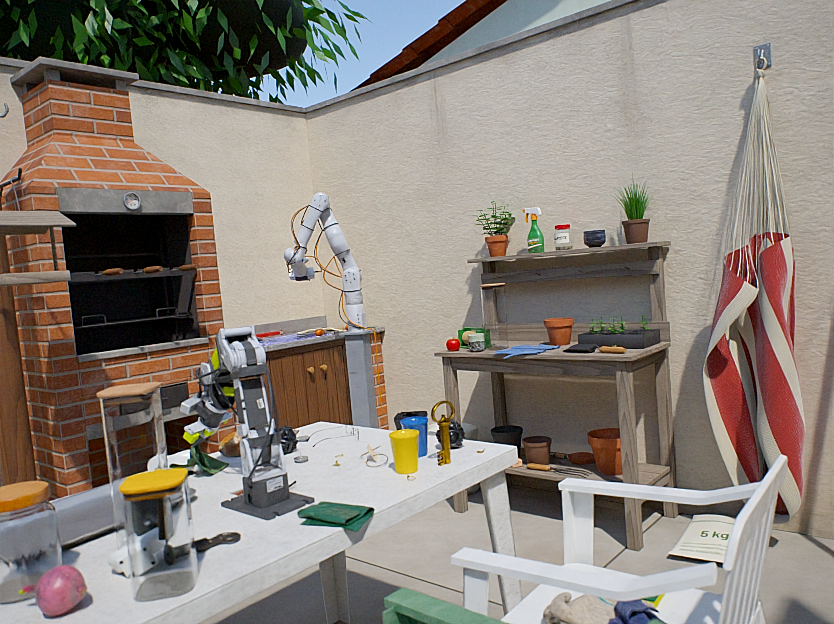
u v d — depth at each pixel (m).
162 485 1.059
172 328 3.379
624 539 2.819
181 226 3.221
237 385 1.488
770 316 2.510
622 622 1.308
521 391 3.545
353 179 4.192
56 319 2.676
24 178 2.761
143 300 3.464
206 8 6.949
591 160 3.152
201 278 3.168
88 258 3.258
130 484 1.080
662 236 2.973
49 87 2.917
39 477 2.880
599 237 3.038
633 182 3.032
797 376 2.504
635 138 3.005
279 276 4.229
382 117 3.979
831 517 2.655
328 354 3.827
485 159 3.537
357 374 3.461
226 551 1.241
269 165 4.187
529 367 2.945
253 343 1.498
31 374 2.813
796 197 2.616
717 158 2.789
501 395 3.549
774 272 2.511
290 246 4.299
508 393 3.600
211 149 3.879
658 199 2.967
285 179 4.280
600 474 2.952
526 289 3.458
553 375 3.408
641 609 1.318
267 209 4.169
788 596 2.257
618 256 3.116
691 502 1.454
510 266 3.507
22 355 2.858
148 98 3.595
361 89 4.038
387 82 3.898
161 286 3.405
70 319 2.716
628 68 2.992
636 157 3.011
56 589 1.020
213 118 3.893
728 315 2.553
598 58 3.077
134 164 3.069
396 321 4.081
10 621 1.037
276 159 4.229
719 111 2.765
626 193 3.059
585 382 3.295
